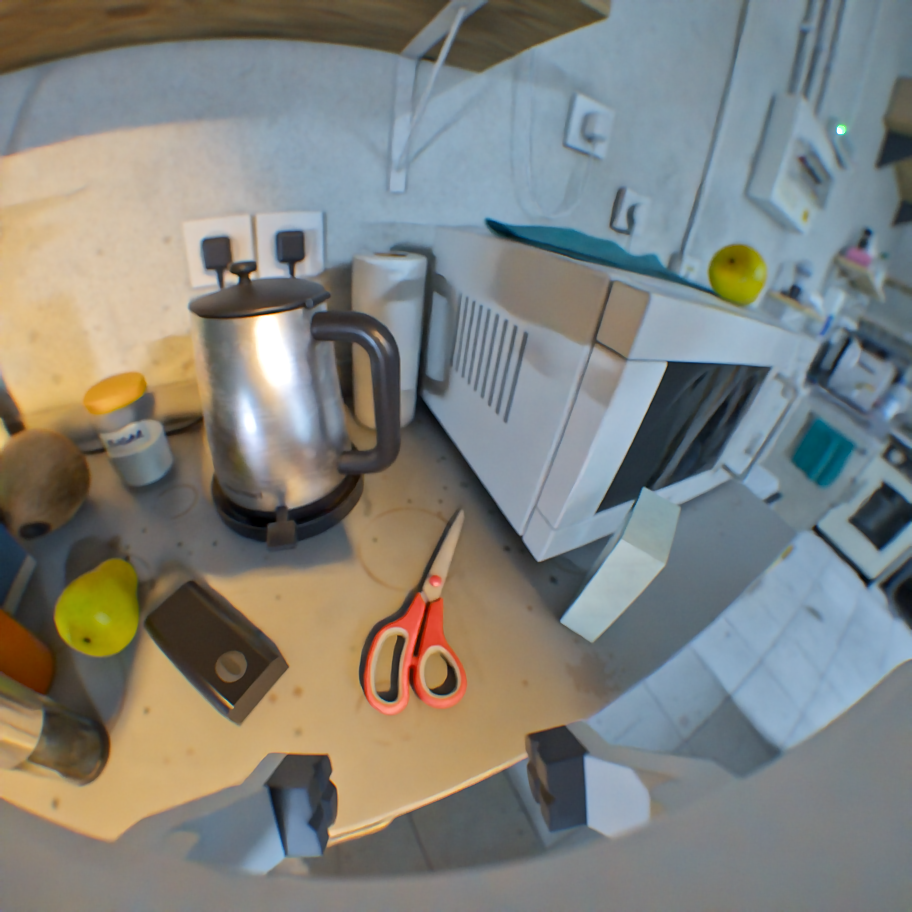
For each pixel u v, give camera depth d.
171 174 0.267
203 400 0.252
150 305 0.346
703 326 0.202
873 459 1.353
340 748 0.194
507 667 0.255
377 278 0.350
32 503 0.217
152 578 0.260
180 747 0.168
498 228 0.315
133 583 0.229
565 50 0.310
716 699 0.984
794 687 0.988
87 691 0.172
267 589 0.279
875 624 1.197
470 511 0.384
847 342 1.623
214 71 0.215
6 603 0.183
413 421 0.507
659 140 0.442
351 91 0.287
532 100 0.354
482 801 0.751
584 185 0.443
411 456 0.445
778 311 0.958
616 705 0.986
